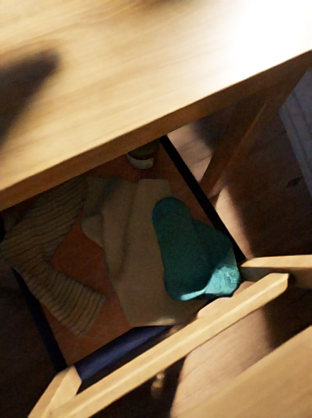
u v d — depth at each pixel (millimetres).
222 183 965
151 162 578
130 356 939
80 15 362
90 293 520
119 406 900
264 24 364
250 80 348
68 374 460
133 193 585
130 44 351
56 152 310
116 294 518
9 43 349
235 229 1061
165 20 363
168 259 527
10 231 519
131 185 590
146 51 349
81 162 327
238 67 345
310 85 959
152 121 324
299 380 166
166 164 607
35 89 331
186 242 533
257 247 1045
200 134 1167
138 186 574
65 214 564
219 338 959
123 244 540
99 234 561
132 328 520
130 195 584
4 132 316
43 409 350
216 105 368
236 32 359
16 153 309
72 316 501
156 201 575
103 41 352
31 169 304
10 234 518
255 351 950
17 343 944
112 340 514
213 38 356
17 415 889
